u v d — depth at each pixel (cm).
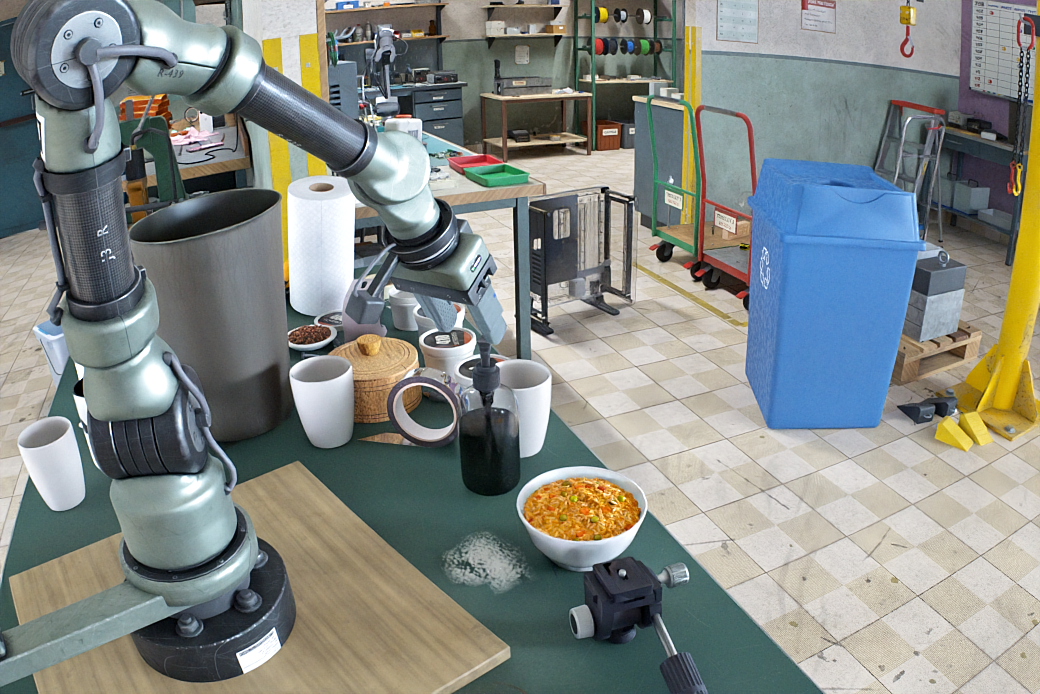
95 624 50.4
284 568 64.8
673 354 307.6
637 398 274.4
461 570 74.1
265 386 96.0
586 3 717.6
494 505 84.1
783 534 200.0
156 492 52.8
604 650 63.7
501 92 682.7
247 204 103.3
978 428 238.4
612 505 73.5
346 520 78.9
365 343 101.6
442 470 90.6
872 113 449.6
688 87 395.7
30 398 278.7
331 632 63.5
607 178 622.1
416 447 95.4
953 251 449.9
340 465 91.6
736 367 295.7
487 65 706.4
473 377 81.7
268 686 57.0
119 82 36.3
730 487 222.0
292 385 91.5
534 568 74.3
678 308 353.4
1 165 543.1
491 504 84.3
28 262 481.7
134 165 184.8
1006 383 248.3
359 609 66.5
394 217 63.1
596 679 60.6
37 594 64.0
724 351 309.5
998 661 145.6
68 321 43.8
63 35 31.7
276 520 78.6
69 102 34.3
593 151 744.9
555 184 601.4
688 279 390.3
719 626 65.6
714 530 203.6
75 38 32.4
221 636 56.3
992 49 433.6
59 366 261.9
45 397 279.6
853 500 211.9
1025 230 226.0
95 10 32.5
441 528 80.4
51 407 105.0
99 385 47.4
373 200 61.3
